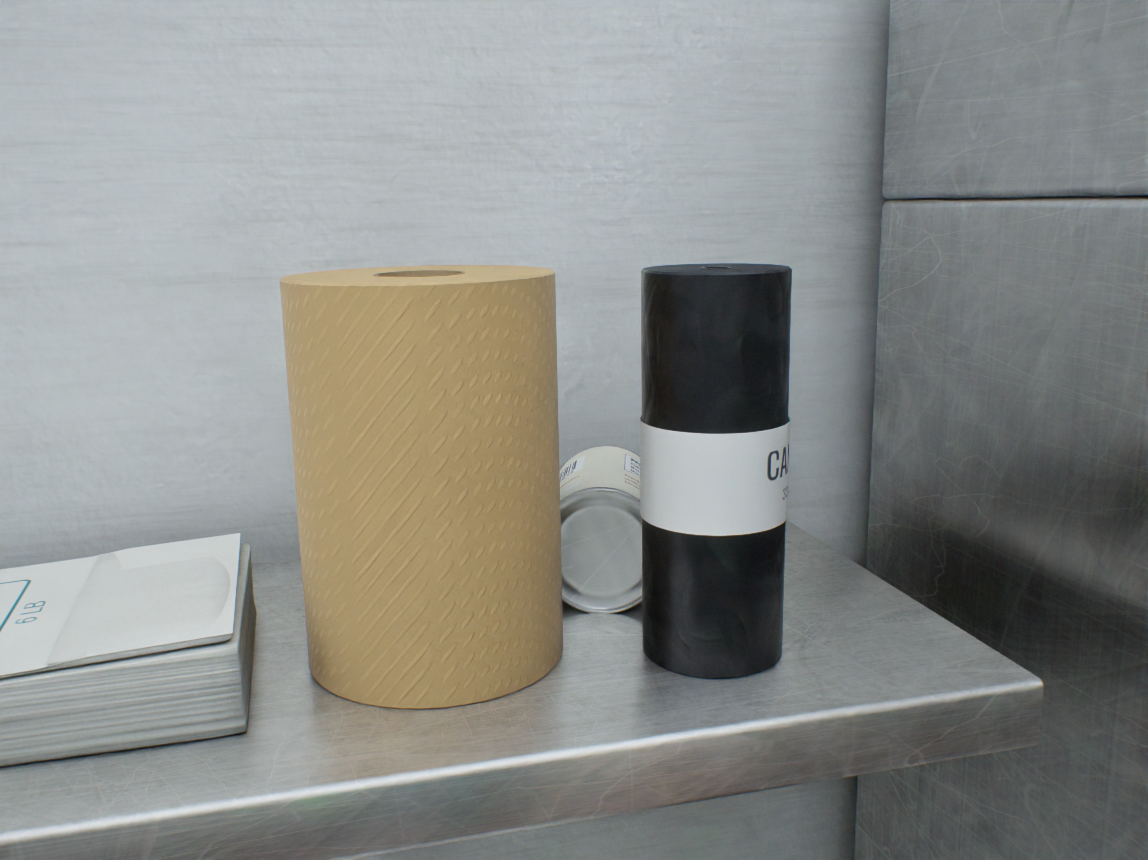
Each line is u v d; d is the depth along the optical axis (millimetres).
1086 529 564
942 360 679
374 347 463
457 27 674
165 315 665
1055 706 598
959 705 505
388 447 472
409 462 473
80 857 413
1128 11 511
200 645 472
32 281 642
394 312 458
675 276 489
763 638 527
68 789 436
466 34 676
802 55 734
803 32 731
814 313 776
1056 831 605
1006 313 614
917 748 504
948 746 508
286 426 698
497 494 488
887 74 718
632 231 729
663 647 534
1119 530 541
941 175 666
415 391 466
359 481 479
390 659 494
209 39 640
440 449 473
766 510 511
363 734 476
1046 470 591
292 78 656
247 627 535
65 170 634
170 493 688
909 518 730
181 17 633
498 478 487
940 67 659
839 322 783
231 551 582
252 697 515
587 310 733
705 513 505
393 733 477
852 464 810
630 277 736
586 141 709
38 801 428
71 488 672
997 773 654
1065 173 560
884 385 748
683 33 711
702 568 513
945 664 535
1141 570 528
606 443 756
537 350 496
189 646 466
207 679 468
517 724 483
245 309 676
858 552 827
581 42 695
